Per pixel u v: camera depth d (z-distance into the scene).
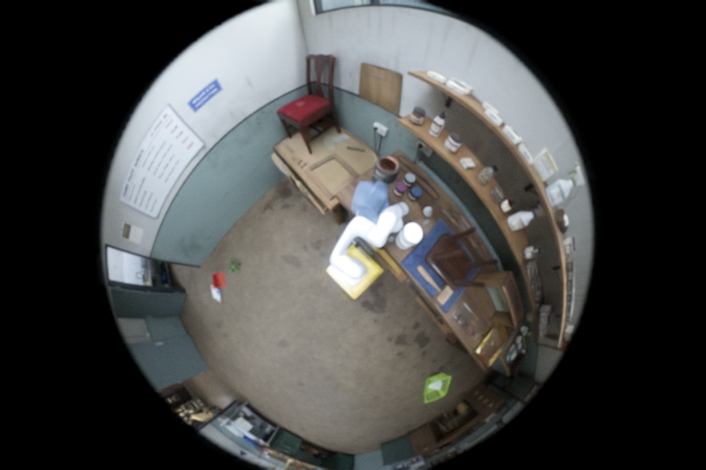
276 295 1.742
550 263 0.291
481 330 0.758
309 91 1.044
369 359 1.515
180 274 1.852
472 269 0.875
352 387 1.409
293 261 1.824
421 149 0.883
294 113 0.981
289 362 1.527
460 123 0.514
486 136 0.431
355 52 0.489
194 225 1.324
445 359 1.408
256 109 0.952
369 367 1.485
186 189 0.941
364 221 0.685
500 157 0.433
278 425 1.033
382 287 1.714
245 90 0.684
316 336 1.615
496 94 0.191
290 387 1.410
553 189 0.145
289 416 1.194
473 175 0.562
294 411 1.249
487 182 0.508
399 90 0.621
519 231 0.485
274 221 1.947
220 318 1.670
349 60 0.589
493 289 0.744
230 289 1.772
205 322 1.644
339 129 1.406
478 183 0.552
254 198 1.956
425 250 0.928
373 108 0.934
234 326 1.646
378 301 1.682
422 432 0.714
